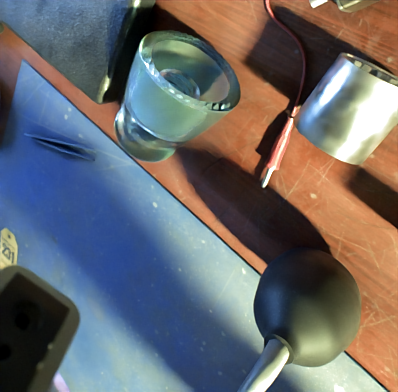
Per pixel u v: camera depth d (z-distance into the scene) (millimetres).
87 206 427
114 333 423
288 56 263
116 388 432
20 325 75
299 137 265
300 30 256
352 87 199
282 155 269
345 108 202
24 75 479
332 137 208
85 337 461
